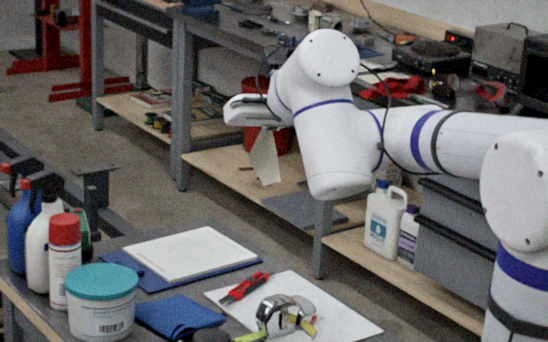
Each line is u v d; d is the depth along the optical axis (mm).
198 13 4769
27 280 2337
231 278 2398
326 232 4276
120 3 5461
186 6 4790
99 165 3027
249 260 2474
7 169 2266
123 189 5168
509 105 3630
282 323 2136
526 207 1133
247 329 2183
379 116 1702
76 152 5622
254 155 1997
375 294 4260
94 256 2468
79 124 6058
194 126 5498
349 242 4232
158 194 5132
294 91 1695
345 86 1665
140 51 6327
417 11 4628
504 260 1203
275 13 4869
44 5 6855
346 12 4972
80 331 2100
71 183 3199
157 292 2316
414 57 4018
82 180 5251
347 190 1671
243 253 2493
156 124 5423
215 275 2408
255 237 4719
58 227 2147
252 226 4831
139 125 5511
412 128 1667
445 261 3689
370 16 4672
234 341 2109
